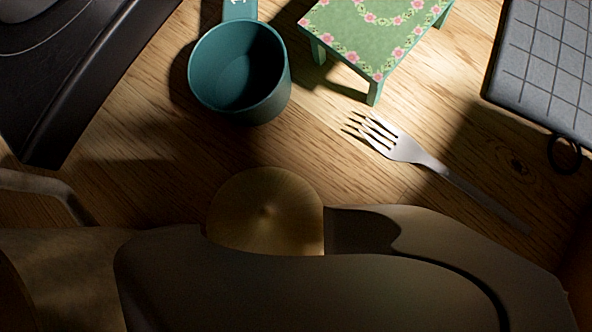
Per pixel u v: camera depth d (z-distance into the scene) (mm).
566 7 233
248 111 219
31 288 99
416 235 78
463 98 243
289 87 249
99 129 287
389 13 199
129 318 64
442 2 195
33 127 232
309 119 259
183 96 279
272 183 197
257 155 260
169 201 264
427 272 59
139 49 277
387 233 95
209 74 257
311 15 206
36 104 235
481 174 231
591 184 214
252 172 208
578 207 213
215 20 288
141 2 247
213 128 269
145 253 77
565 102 220
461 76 246
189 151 269
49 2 244
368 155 247
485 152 233
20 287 96
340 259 69
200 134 270
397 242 75
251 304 53
